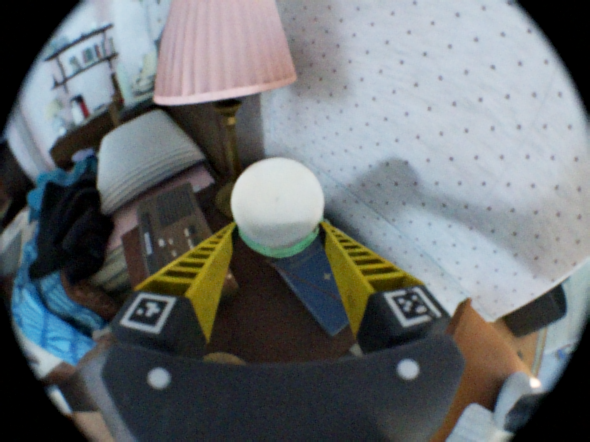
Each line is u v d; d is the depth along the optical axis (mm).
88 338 332
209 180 606
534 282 128
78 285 326
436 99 162
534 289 128
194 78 157
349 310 96
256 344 254
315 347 257
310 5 187
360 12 154
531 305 252
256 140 516
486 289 199
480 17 68
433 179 215
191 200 330
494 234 169
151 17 842
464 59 111
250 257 345
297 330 272
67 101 934
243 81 173
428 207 238
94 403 345
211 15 120
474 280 214
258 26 149
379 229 334
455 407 99
